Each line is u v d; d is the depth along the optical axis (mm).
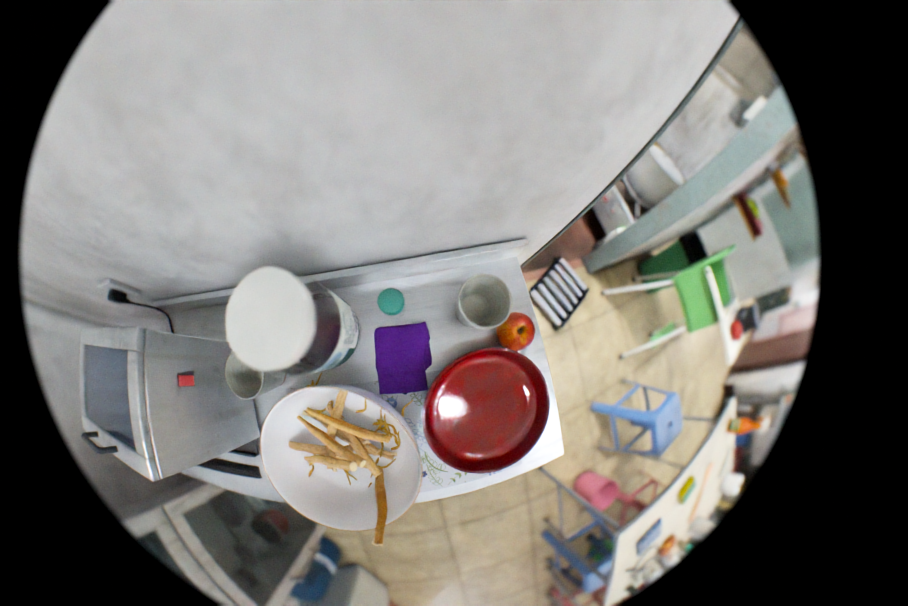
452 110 140
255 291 198
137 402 90
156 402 115
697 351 989
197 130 93
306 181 174
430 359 354
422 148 170
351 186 195
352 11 68
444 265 400
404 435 289
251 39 62
